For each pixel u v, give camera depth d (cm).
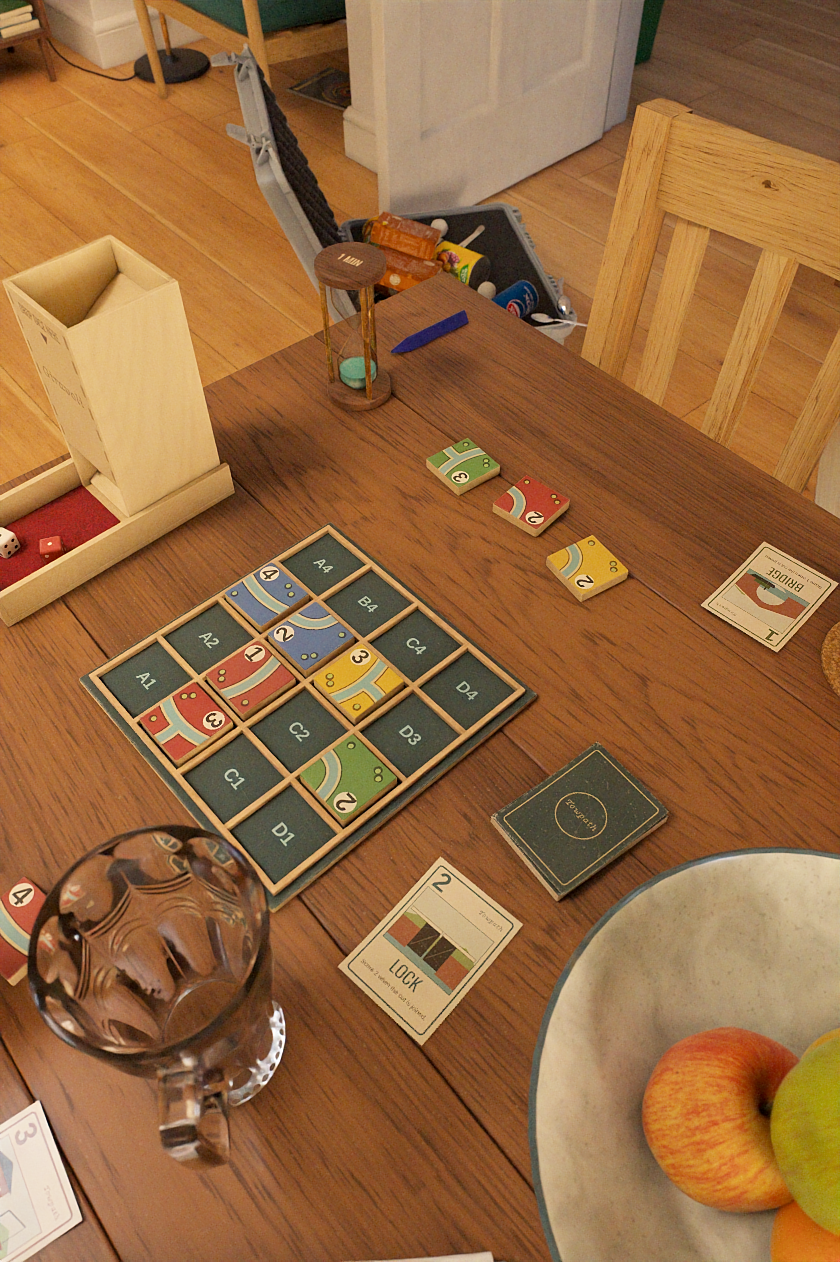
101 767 60.8
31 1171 46.5
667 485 76.6
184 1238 44.8
